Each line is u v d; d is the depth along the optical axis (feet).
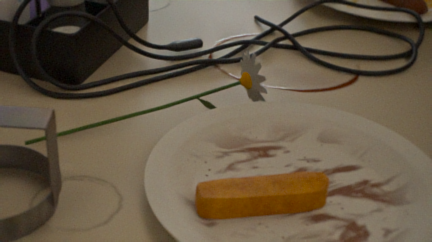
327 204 1.666
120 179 1.738
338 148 1.858
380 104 2.076
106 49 2.232
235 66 2.256
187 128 1.839
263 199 1.589
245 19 2.568
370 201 1.679
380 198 1.690
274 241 1.552
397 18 2.471
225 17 2.579
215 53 2.331
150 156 1.723
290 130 1.903
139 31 2.460
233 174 1.757
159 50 2.339
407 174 1.720
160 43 2.384
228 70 2.232
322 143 1.877
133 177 1.746
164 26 2.500
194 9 2.633
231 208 1.588
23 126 1.465
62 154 1.822
